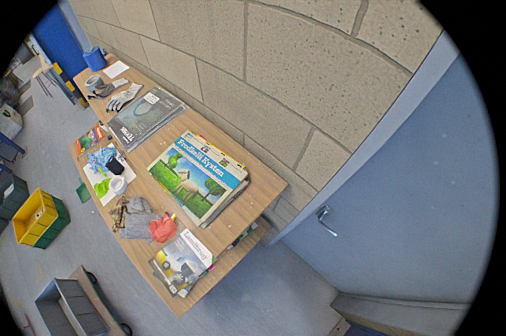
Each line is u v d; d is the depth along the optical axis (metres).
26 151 2.403
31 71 3.848
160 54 0.624
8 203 1.761
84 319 1.132
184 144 0.666
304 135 0.430
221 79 0.498
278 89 0.385
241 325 1.543
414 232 0.521
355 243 0.876
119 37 0.768
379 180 0.528
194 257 0.958
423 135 0.331
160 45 0.574
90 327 1.117
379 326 0.935
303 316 1.558
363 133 0.305
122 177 1.132
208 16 0.344
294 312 1.578
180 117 0.762
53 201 1.794
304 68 0.301
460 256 0.389
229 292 1.667
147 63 0.770
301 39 0.260
